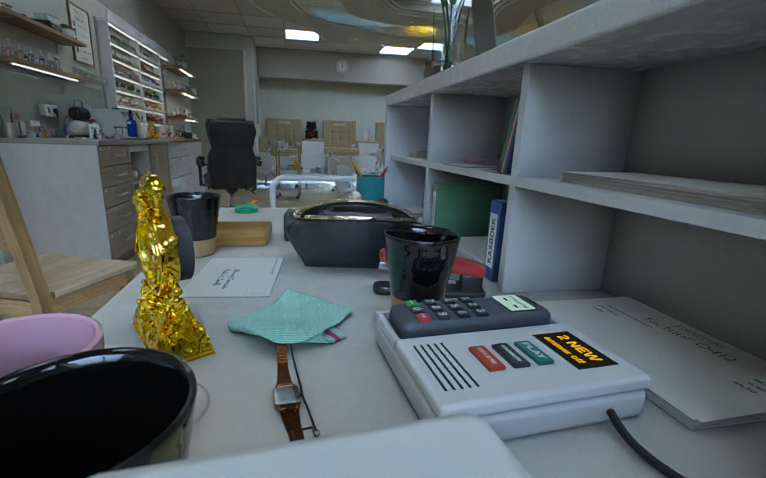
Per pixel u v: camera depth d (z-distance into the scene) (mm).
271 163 6858
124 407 178
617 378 279
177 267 335
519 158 485
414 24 5165
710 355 366
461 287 507
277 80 8161
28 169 2393
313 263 611
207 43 6622
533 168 492
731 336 390
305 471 91
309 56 7665
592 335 398
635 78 486
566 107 479
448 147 805
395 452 98
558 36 388
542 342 326
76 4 3241
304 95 8327
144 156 3369
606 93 484
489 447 100
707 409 289
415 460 95
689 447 264
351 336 400
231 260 626
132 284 517
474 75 567
